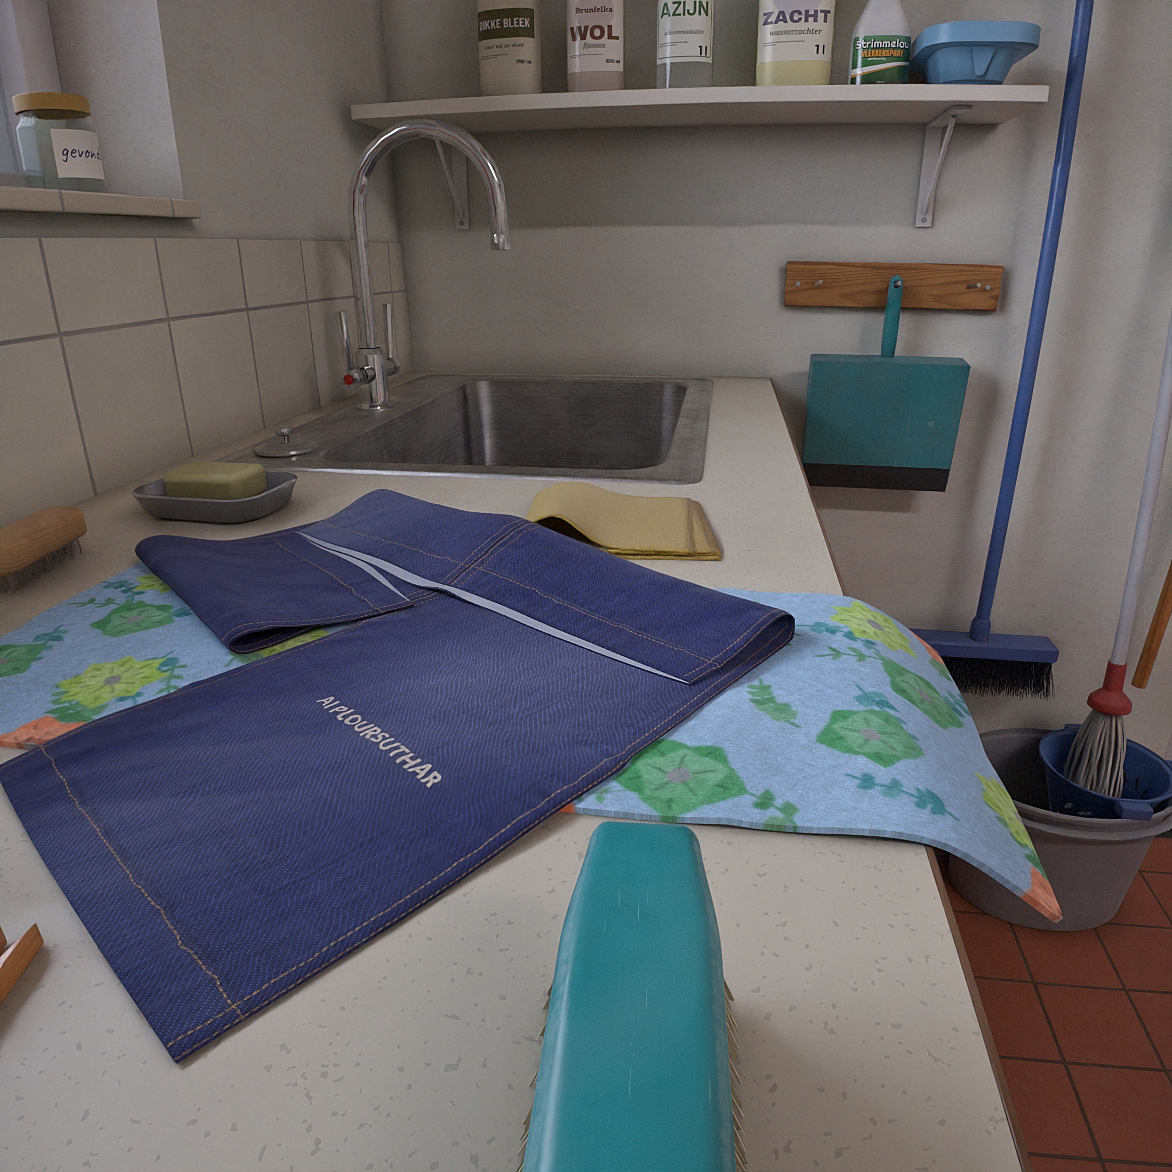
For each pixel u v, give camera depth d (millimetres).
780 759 320
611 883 182
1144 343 1231
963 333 1275
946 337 1282
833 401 1280
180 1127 185
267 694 369
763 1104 191
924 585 1449
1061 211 1123
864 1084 195
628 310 1354
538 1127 130
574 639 417
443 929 245
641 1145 125
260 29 917
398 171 1327
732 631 403
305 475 767
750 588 496
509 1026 213
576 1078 137
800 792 300
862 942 238
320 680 380
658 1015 149
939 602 1457
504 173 1301
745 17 1156
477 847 275
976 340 1276
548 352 1404
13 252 604
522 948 238
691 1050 142
